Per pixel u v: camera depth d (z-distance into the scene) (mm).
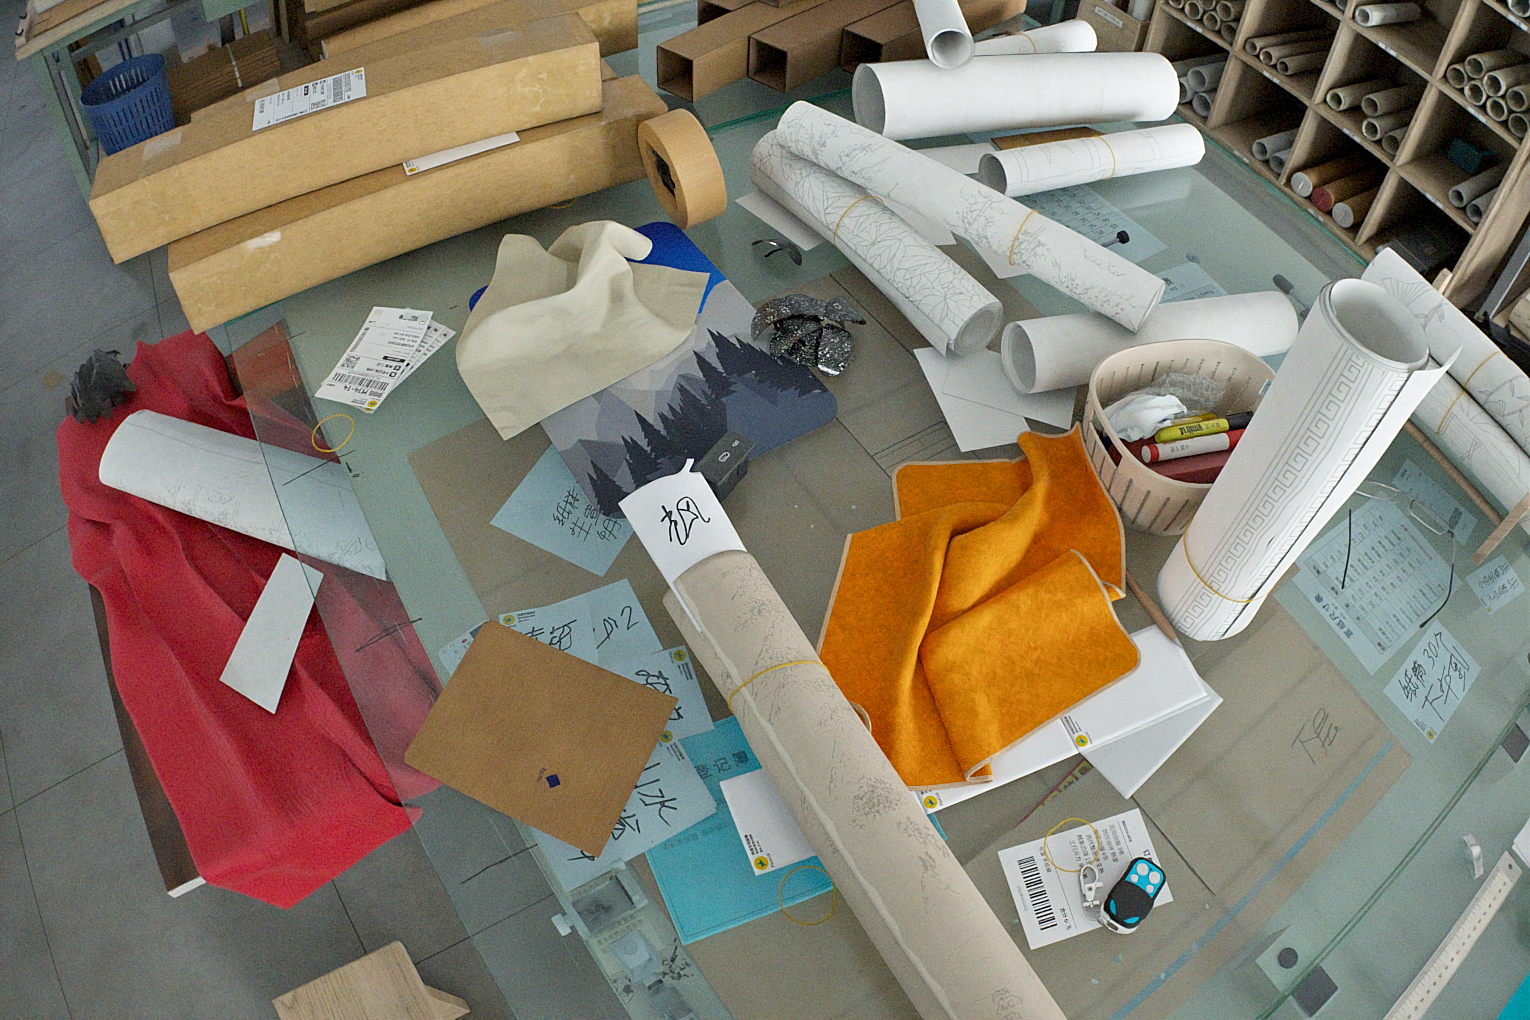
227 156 875
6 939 1224
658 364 957
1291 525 678
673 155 983
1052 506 889
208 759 950
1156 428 854
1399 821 783
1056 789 794
